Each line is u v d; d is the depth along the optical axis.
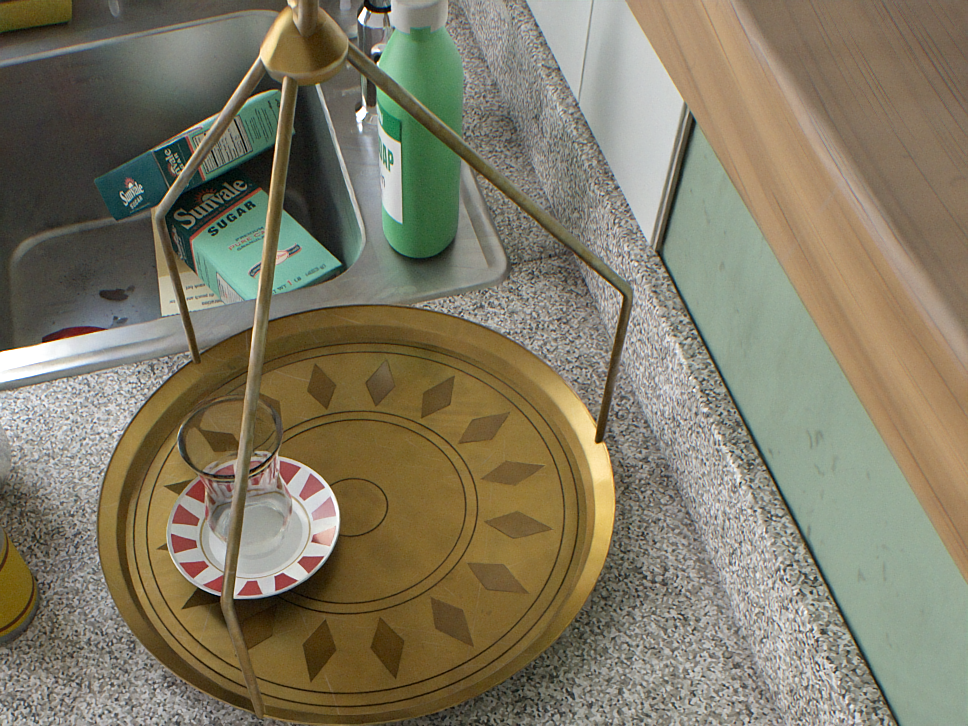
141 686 0.588
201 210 0.881
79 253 1.001
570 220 0.704
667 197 0.579
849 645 0.484
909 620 0.443
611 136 0.633
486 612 0.588
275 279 0.831
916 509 0.421
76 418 0.687
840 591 0.494
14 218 0.990
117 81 0.909
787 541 0.513
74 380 0.703
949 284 0.118
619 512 0.614
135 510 0.644
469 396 0.663
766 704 0.550
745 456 0.539
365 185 0.765
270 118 0.889
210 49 0.901
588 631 0.579
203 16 0.883
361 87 0.779
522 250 0.723
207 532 0.623
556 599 0.588
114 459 0.646
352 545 0.618
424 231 0.699
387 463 0.644
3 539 0.568
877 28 0.140
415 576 0.604
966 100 0.132
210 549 0.618
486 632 0.582
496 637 0.580
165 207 0.557
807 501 0.507
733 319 0.543
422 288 0.709
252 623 0.598
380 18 0.724
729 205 0.521
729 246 0.530
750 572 0.543
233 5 0.887
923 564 0.425
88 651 0.602
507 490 0.626
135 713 0.581
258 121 0.880
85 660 0.600
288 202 1.009
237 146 0.866
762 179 0.147
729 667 0.562
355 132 0.794
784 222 0.143
